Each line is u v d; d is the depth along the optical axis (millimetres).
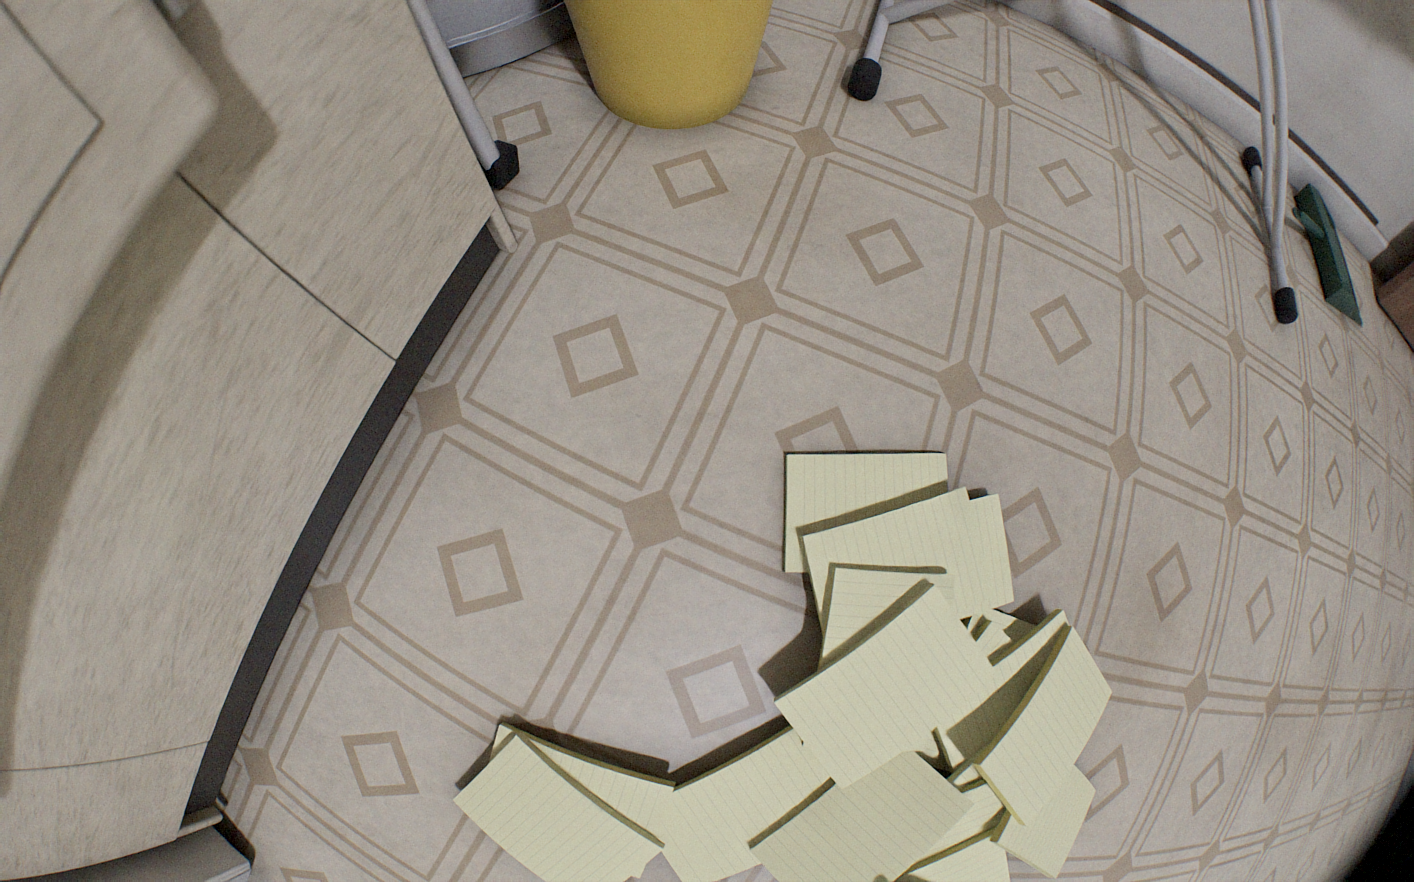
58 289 124
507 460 473
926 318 504
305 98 243
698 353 506
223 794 309
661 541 434
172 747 225
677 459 464
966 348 486
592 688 381
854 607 359
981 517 397
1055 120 615
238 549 289
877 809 276
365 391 386
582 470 465
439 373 514
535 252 566
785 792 310
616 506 450
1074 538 391
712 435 472
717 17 469
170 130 152
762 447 463
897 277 526
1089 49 691
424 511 455
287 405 309
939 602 336
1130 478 405
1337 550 273
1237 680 262
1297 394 394
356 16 249
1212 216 531
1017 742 263
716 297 530
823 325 509
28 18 79
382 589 423
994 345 485
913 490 422
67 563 157
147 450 208
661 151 615
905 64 667
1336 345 405
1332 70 340
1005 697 309
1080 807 243
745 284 534
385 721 367
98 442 176
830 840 268
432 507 456
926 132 610
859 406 472
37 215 108
